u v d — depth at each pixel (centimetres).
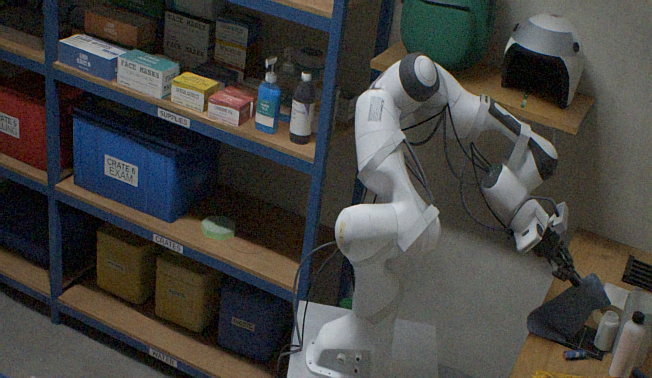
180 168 310.6
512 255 302.6
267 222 327.7
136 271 347.9
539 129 281.4
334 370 212.2
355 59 302.4
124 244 344.9
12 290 373.8
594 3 259.1
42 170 336.9
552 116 250.5
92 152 320.6
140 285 351.7
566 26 248.4
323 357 211.5
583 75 268.5
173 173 307.7
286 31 310.7
